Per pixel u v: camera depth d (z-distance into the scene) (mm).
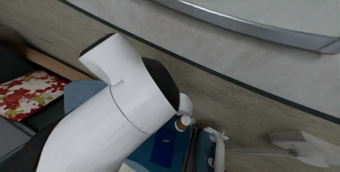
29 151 100
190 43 295
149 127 110
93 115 101
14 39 974
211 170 395
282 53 229
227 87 344
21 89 790
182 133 509
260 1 187
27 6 570
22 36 941
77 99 528
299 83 256
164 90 105
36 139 107
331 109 272
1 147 677
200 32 263
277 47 225
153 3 269
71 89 555
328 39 188
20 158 99
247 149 569
